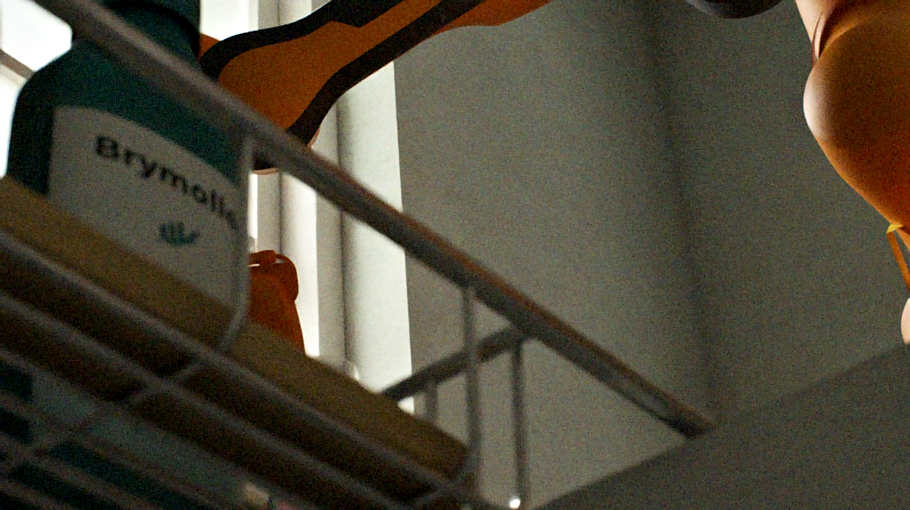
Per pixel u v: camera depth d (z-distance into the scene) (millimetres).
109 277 360
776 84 2750
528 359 2187
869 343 2439
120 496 416
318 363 406
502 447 2054
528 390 2156
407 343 1992
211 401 388
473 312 447
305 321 2047
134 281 366
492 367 2111
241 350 385
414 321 2017
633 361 2413
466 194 2237
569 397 2229
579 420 2225
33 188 488
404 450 419
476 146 2311
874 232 2514
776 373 2517
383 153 2163
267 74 1312
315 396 400
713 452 493
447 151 2244
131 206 493
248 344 388
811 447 472
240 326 375
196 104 391
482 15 1394
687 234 2735
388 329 2022
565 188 2468
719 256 2676
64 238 354
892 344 2414
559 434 2171
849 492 458
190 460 466
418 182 2154
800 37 2760
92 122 501
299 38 1328
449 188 2209
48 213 354
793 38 2769
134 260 369
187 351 367
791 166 2662
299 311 2061
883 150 1108
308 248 2101
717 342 2608
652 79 2893
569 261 2385
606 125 2669
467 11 1370
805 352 2501
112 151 499
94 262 359
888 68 1101
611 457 2251
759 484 478
